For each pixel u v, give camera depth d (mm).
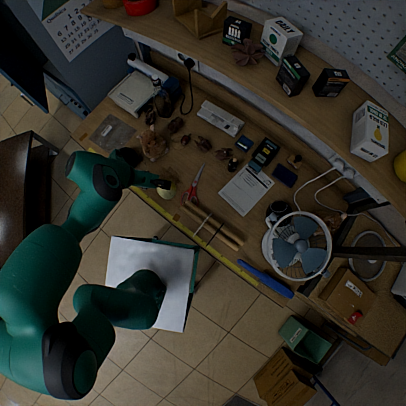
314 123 445
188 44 485
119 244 907
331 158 674
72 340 230
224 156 917
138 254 901
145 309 513
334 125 446
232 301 1657
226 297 1663
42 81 902
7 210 1326
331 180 925
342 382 1157
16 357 183
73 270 308
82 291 519
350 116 452
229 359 1566
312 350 1386
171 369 1544
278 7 410
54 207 1779
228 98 941
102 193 470
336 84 407
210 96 1012
